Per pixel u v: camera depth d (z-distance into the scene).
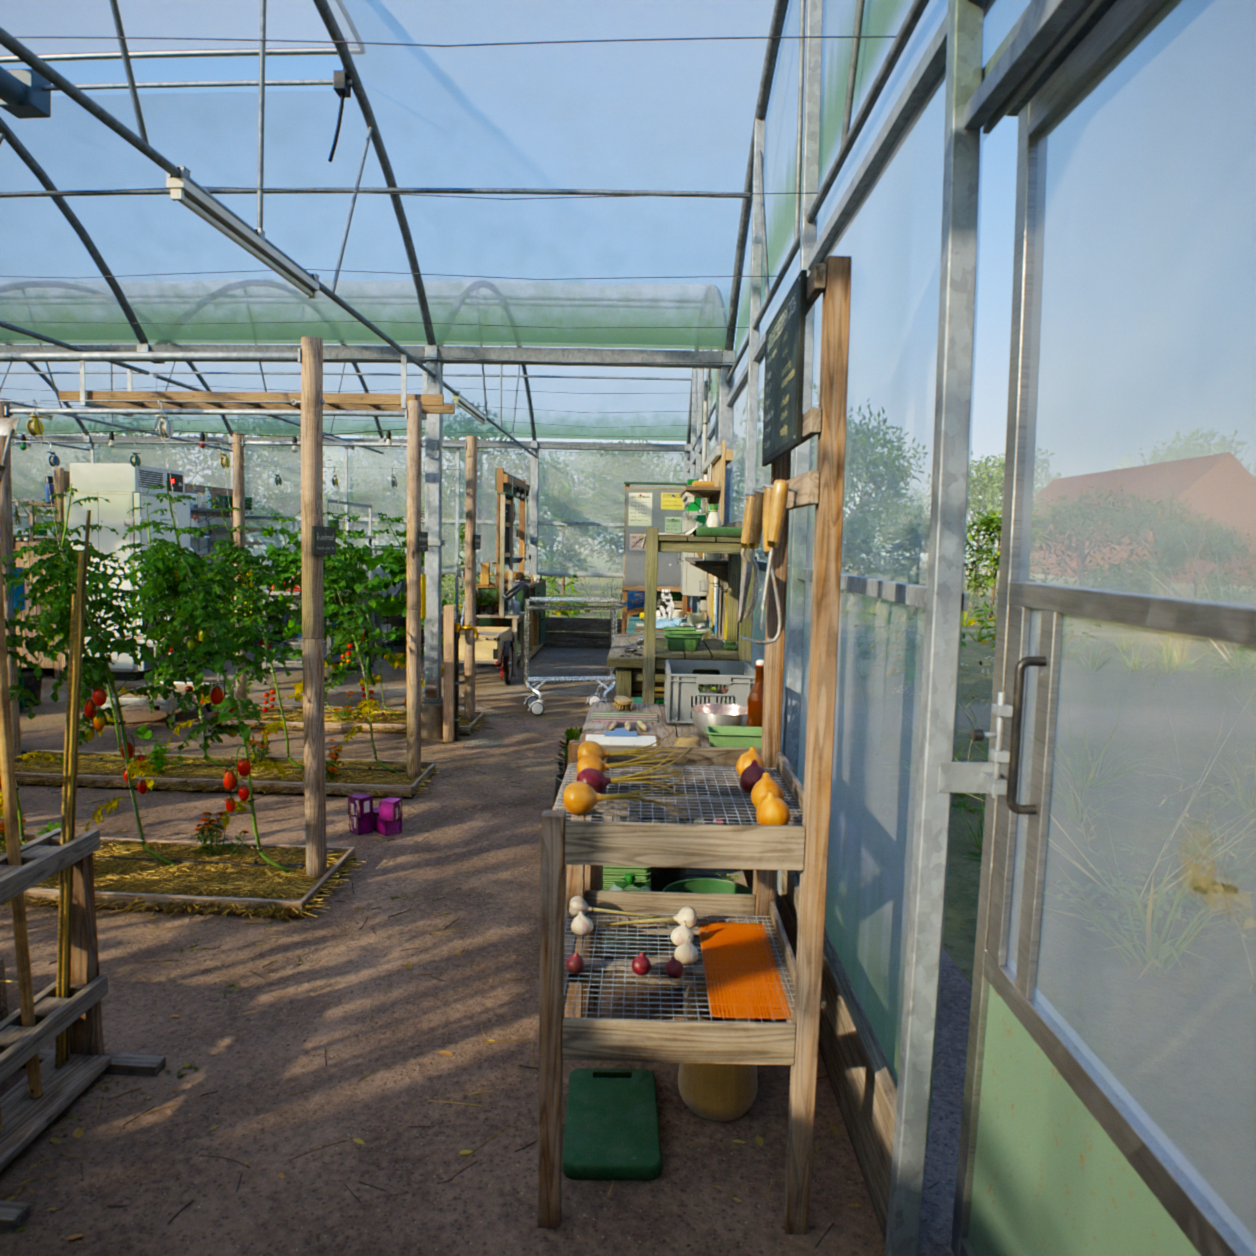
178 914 3.427
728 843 1.809
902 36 1.973
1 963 2.398
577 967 2.127
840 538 1.752
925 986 1.727
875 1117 1.981
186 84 4.471
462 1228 1.881
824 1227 1.906
